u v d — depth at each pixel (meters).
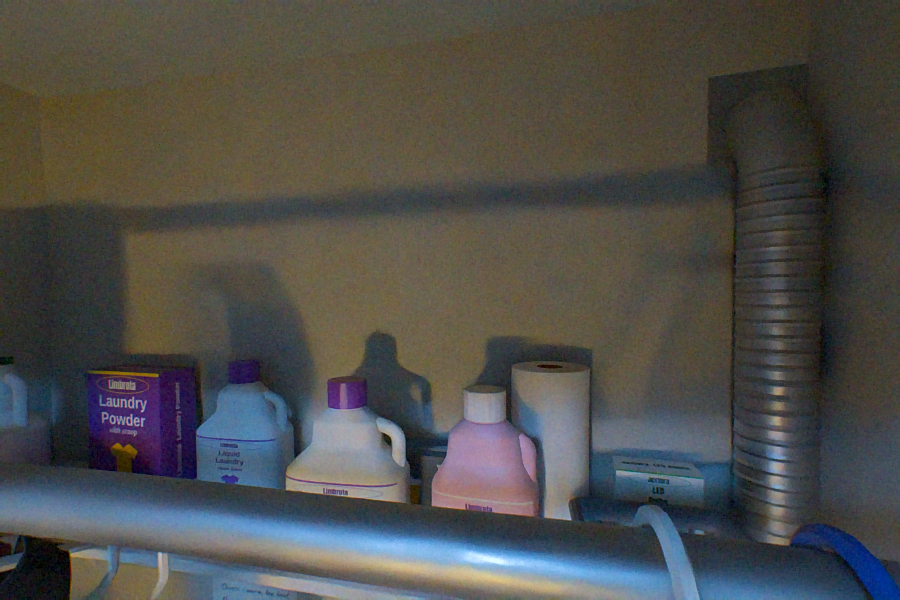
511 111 0.818
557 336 0.810
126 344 1.048
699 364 0.755
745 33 0.726
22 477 0.185
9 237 1.022
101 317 1.064
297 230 0.930
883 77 0.563
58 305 1.094
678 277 0.759
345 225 0.904
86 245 1.068
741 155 0.676
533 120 0.809
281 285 0.943
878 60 0.572
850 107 0.615
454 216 0.849
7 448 0.839
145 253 1.027
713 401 0.752
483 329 0.843
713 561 0.123
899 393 0.534
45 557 0.324
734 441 0.699
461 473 0.597
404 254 0.876
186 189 0.994
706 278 0.749
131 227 1.034
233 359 0.978
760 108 0.671
